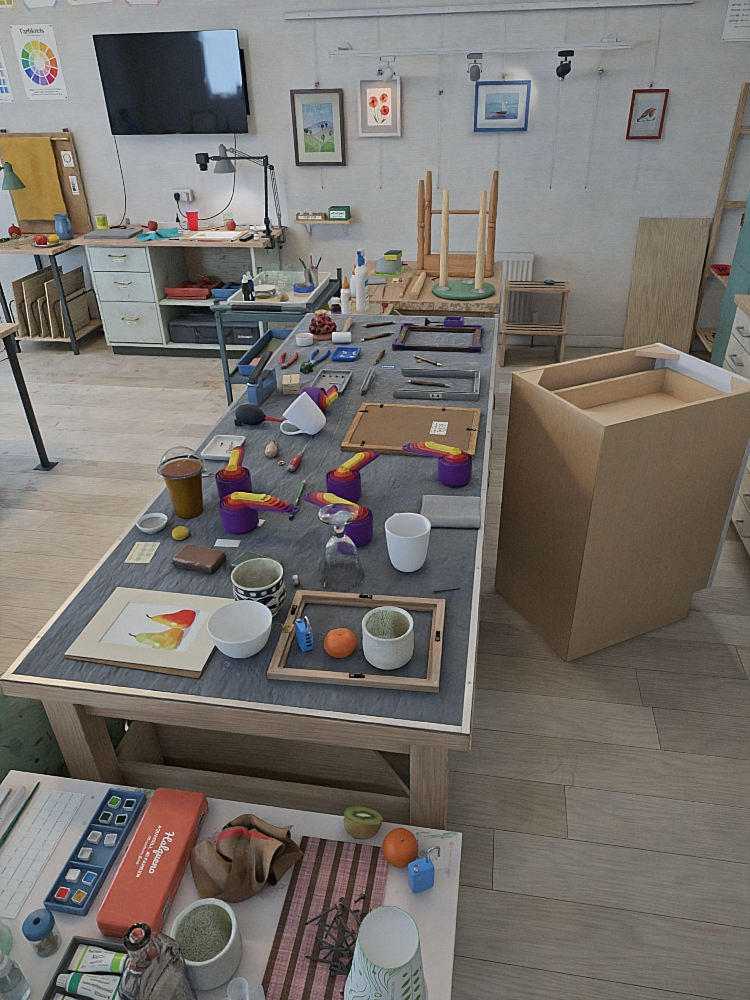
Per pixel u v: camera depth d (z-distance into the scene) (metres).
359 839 1.054
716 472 2.221
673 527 2.267
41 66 4.659
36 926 0.901
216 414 4.177
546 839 1.839
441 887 0.989
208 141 4.732
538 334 4.551
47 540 3.082
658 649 2.424
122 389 4.544
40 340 5.107
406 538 1.275
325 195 4.787
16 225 5.264
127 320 4.917
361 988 0.622
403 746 1.131
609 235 4.622
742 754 2.050
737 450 2.212
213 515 1.534
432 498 1.559
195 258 5.143
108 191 5.018
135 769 1.350
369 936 0.619
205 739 1.500
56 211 5.038
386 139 4.546
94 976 0.886
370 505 1.555
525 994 1.534
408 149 4.555
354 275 3.290
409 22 4.196
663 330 4.708
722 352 3.865
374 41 4.276
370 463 1.720
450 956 0.912
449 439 1.790
